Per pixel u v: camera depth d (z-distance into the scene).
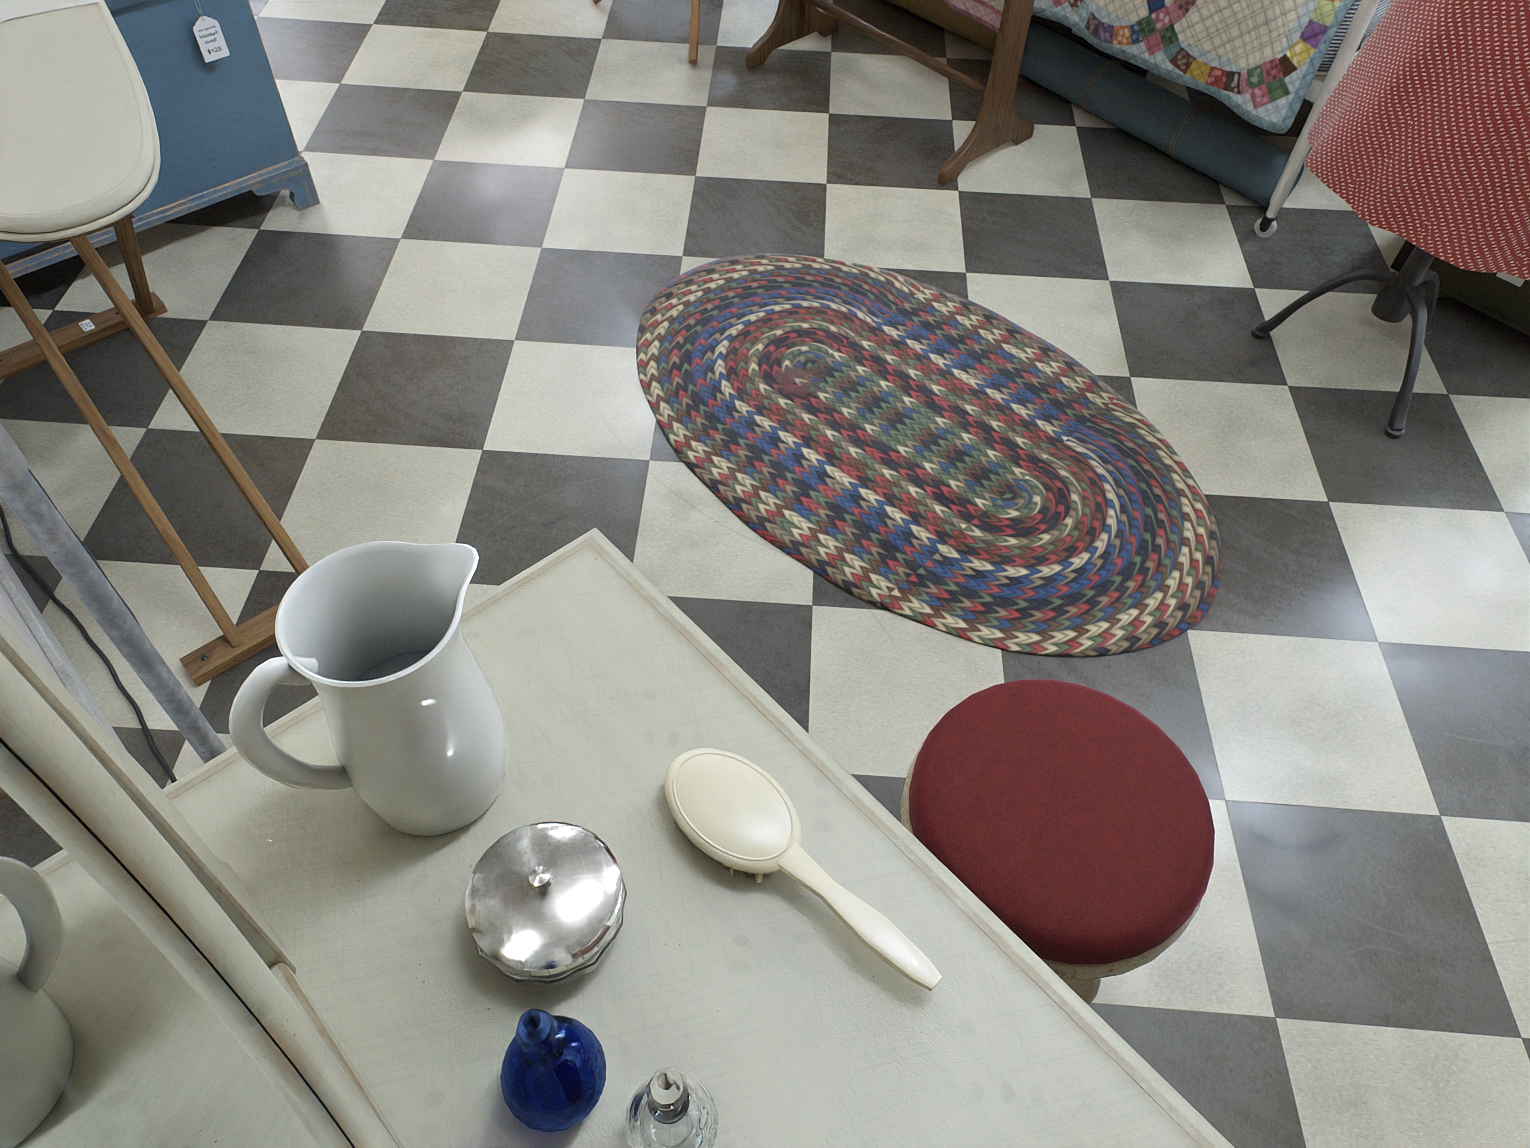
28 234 1.025
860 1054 0.683
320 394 2.091
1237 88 2.326
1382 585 1.873
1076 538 1.914
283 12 2.985
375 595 0.688
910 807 1.153
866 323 2.255
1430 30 1.685
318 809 0.774
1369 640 1.802
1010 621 1.800
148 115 1.134
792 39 2.910
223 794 0.779
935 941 0.727
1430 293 2.154
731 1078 0.673
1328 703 1.725
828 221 2.476
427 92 2.762
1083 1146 0.655
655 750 0.809
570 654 0.859
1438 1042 1.418
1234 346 2.245
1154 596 1.840
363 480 1.960
